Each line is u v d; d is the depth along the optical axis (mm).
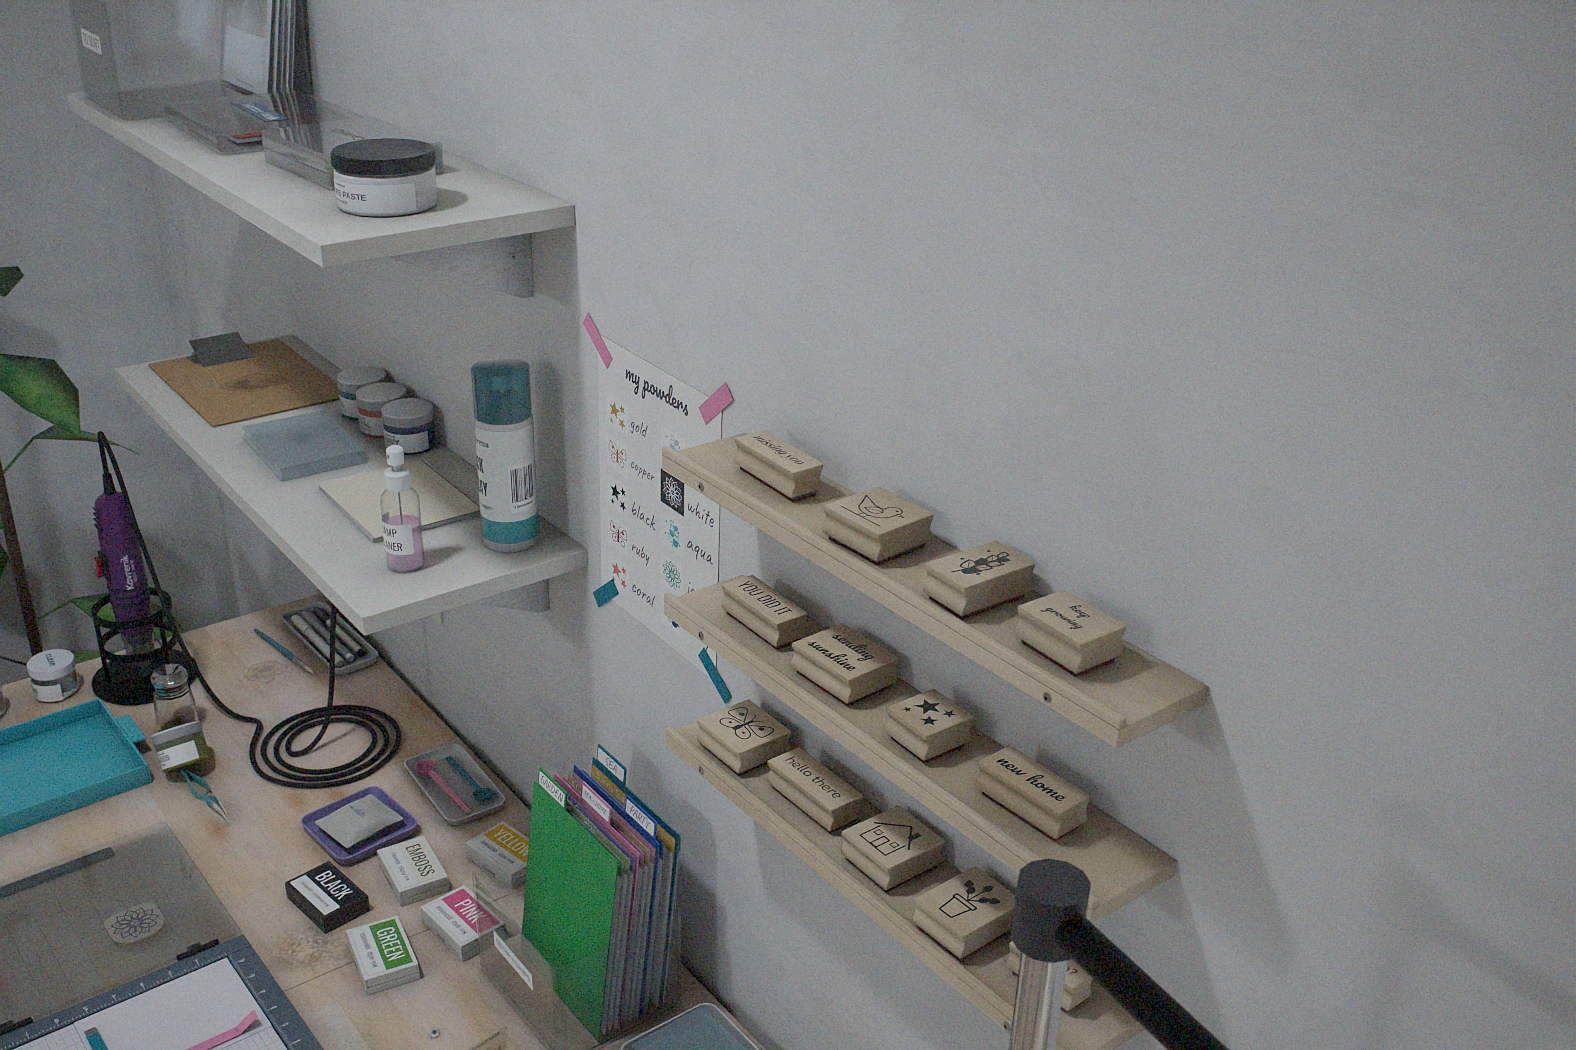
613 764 1362
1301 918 810
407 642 1837
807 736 1162
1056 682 809
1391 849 751
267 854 1550
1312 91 680
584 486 1355
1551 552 644
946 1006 1104
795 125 984
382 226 1167
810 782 1095
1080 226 812
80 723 1745
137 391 1704
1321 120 680
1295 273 712
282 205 1218
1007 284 867
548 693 1535
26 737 1716
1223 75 716
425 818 1611
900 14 880
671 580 1268
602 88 1161
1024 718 952
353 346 1730
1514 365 637
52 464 2302
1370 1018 788
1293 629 766
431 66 1388
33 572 2344
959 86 857
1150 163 763
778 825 1083
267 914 1468
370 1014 1353
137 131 1459
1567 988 690
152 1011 1334
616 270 1214
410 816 1593
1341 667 748
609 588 1362
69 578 2383
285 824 1595
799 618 1072
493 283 1309
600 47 1149
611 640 1390
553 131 1238
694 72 1059
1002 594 887
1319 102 679
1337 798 770
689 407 1175
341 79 1564
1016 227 850
